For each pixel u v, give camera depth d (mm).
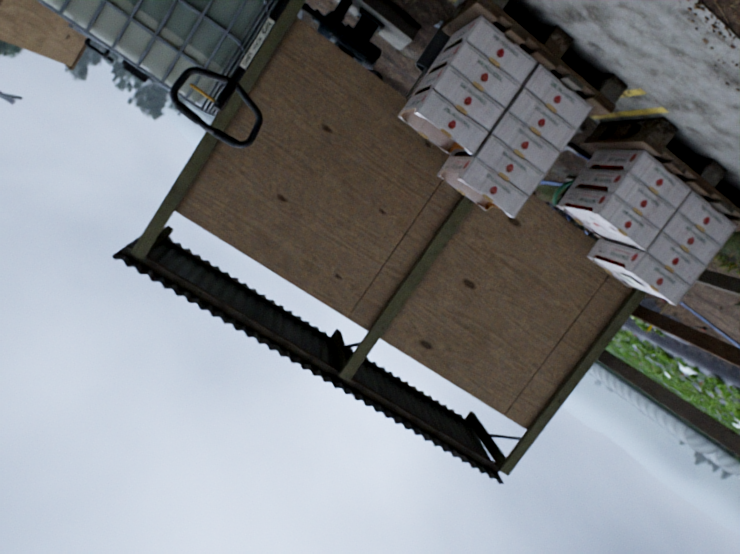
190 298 3380
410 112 3102
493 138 2740
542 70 2697
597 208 2927
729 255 4083
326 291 3444
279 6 2129
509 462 3837
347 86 3192
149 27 3013
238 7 3045
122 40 3011
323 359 3870
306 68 3143
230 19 3053
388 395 4041
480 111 2702
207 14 3034
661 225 2952
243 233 3303
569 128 2775
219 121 3115
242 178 3233
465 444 4090
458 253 3495
